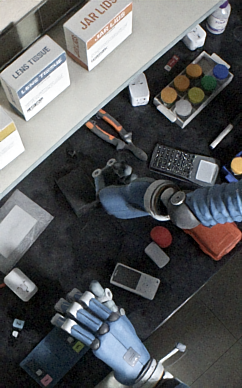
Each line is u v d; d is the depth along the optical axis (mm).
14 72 1045
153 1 1146
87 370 1574
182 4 1135
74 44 1095
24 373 1602
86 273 1586
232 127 1524
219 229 1481
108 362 1384
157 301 1550
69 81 1154
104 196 1390
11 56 1180
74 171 1560
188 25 1131
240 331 2323
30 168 1182
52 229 1607
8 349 1613
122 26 1095
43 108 1176
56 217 1606
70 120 1166
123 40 1154
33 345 1601
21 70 1043
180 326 2367
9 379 1608
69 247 1596
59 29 1178
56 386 1586
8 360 1611
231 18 1542
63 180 1564
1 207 1634
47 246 1607
